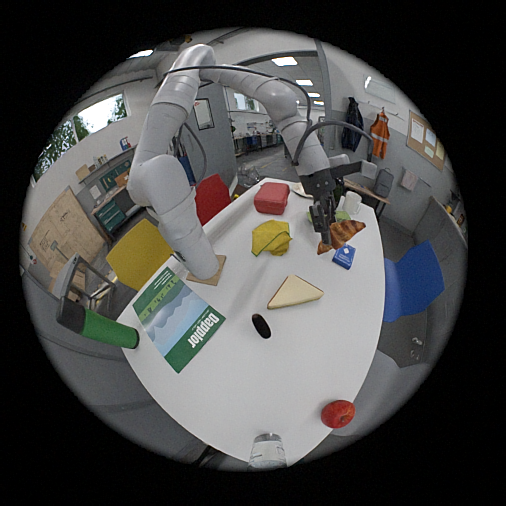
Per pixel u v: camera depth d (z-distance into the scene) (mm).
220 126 1773
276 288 342
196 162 1880
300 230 469
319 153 177
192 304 333
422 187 536
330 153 1353
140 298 356
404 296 344
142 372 195
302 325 267
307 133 125
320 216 217
